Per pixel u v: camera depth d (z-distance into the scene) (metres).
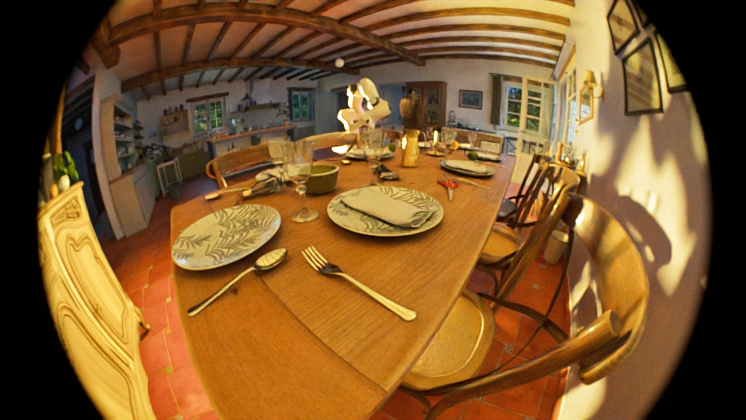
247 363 0.164
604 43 0.386
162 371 0.479
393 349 0.199
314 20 2.053
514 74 3.336
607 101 0.635
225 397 0.118
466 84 4.190
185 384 0.493
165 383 0.428
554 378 0.562
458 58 3.780
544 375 0.138
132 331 0.437
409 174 0.823
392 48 3.465
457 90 4.402
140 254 1.302
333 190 0.648
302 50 3.628
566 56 1.476
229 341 0.183
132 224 1.590
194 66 2.353
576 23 0.708
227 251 0.334
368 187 0.600
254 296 0.256
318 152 6.028
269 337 0.201
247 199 0.592
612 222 0.219
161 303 0.892
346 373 0.172
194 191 3.170
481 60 3.665
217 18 1.143
